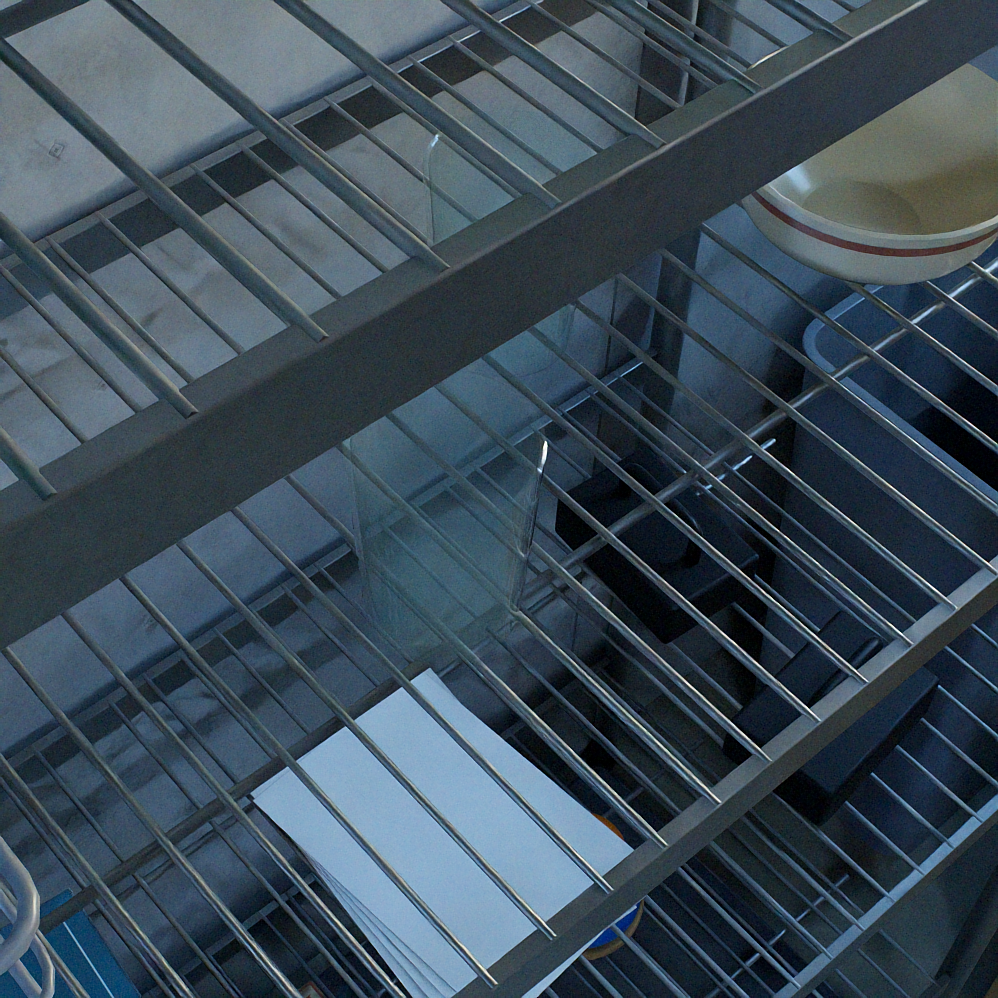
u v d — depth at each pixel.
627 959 1.682
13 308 0.849
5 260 0.834
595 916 0.643
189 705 1.235
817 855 1.766
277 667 1.286
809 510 1.523
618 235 0.356
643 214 0.358
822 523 1.518
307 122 0.910
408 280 0.322
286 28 0.889
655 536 1.175
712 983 1.670
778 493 1.748
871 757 1.078
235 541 1.147
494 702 1.593
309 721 1.372
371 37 0.936
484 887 1.049
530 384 1.281
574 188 0.339
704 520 1.185
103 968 0.974
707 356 1.449
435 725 1.118
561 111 1.096
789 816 1.793
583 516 0.750
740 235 1.357
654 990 1.664
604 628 1.659
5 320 0.882
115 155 0.340
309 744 0.679
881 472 1.411
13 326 0.888
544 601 1.193
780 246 0.814
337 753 1.103
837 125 0.391
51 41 0.792
